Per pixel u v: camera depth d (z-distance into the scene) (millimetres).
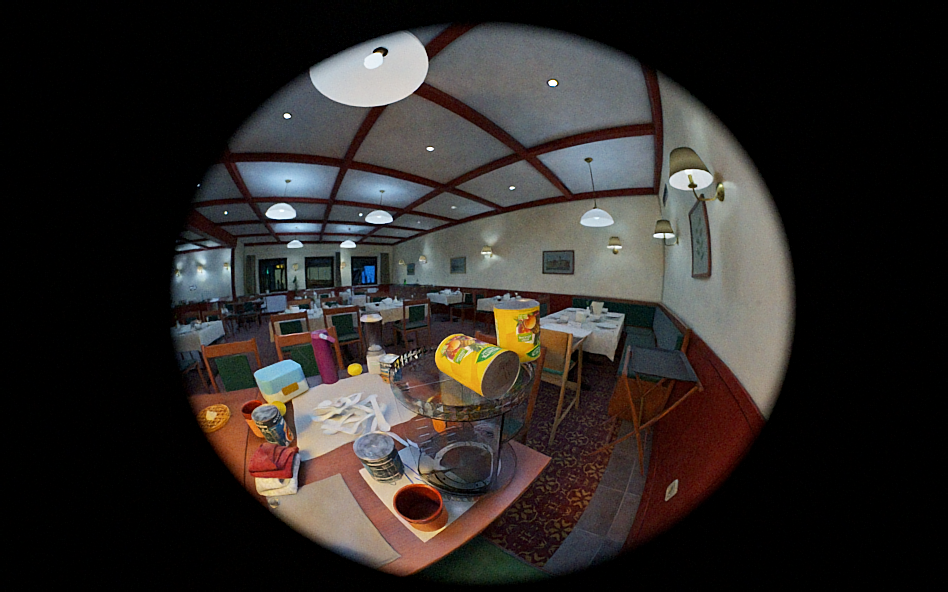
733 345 348
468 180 2474
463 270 5030
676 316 1250
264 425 227
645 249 2292
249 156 678
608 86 560
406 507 192
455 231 5094
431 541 136
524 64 532
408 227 5400
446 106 969
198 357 980
